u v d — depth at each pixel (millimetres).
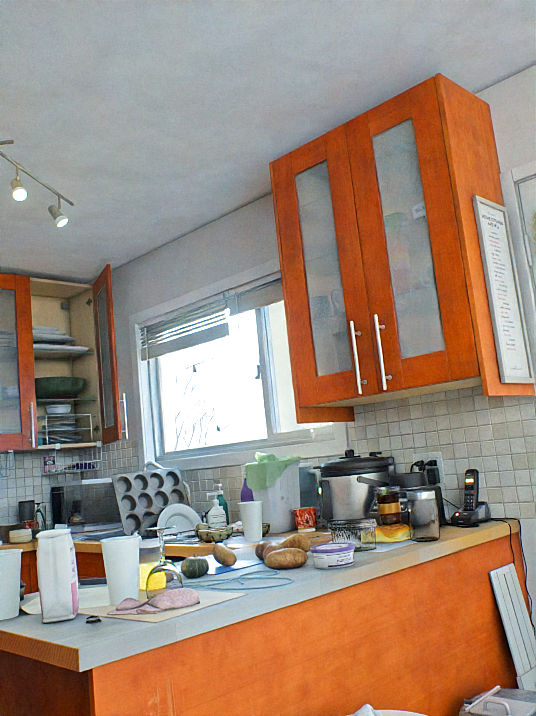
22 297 3870
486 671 1973
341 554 1657
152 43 1968
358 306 2353
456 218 2103
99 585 1754
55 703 1241
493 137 2369
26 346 3833
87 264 3934
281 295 3090
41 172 2713
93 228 3379
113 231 3449
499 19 2014
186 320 3586
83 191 2934
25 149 2514
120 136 2491
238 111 2399
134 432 3878
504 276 2202
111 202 3082
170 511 3026
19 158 2578
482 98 2418
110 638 1162
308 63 2148
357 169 2379
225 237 3382
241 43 2010
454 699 1837
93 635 1196
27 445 3732
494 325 2087
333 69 2195
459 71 2279
